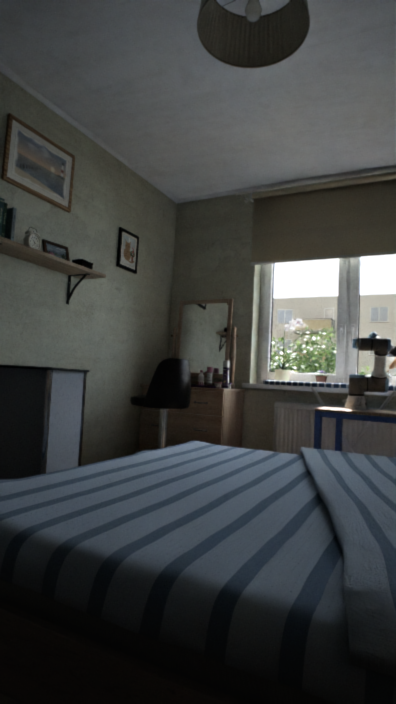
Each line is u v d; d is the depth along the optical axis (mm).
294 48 1555
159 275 3783
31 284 2545
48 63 2278
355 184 3292
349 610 563
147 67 2282
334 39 2020
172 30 2021
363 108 2527
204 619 637
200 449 2006
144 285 3583
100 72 2336
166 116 2719
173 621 653
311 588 676
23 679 778
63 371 1685
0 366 1545
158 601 674
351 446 2837
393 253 3113
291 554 814
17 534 857
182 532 905
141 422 3493
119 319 3295
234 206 3753
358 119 2638
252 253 3625
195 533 903
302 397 3358
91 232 2999
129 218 3384
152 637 655
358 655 508
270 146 3010
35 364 2582
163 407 2827
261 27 1636
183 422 3320
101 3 1881
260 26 1639
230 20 1626
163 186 3739
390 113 2556
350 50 2083
